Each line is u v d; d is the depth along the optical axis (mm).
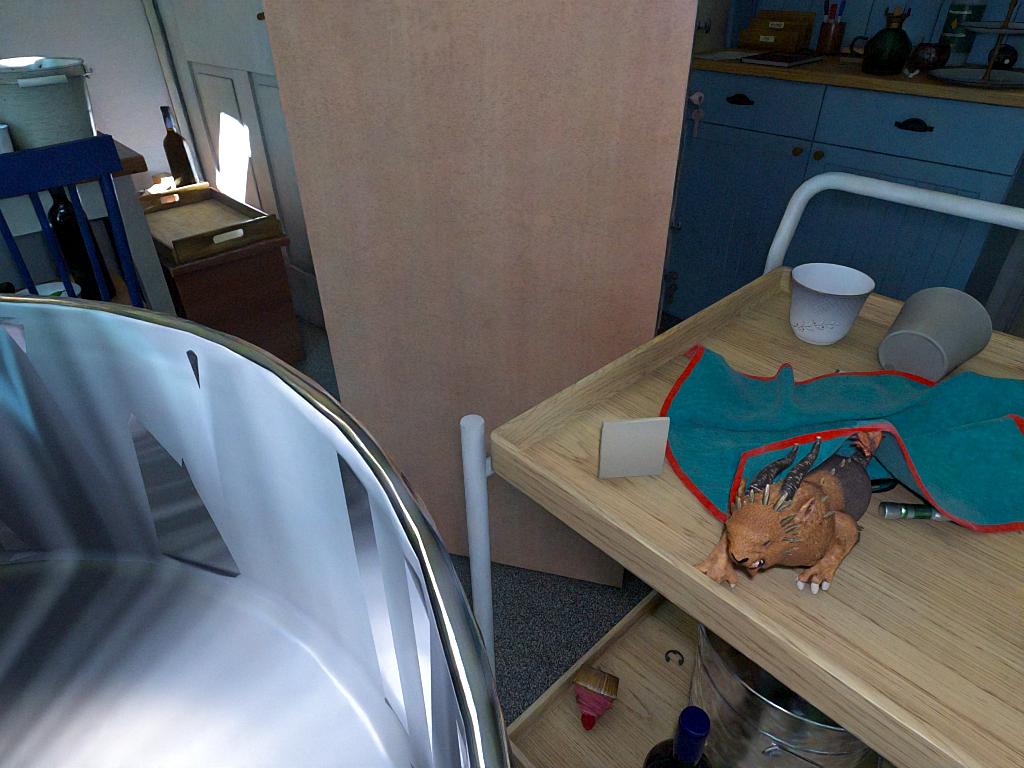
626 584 1392
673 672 965
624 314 1021
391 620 228
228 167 2297
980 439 557
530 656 1251
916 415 601
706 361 639
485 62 868
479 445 574
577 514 511
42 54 1981
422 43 876
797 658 394
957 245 1644
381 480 184
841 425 598
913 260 1734
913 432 591
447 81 895
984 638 430
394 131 953
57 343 291
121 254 1411
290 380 226
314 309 2317
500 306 1071
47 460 335
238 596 351
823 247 1899
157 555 366
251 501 302
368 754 282
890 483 551
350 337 1190
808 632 435
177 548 357
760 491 431
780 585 467
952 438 564
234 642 329
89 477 339
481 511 619
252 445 274
